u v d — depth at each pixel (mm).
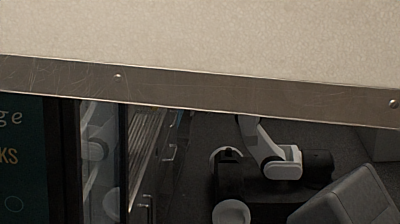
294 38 924
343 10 902
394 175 5400
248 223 4806
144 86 973
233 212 4791
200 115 5964
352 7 899
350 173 3888
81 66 973
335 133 5808
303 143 5689
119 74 970
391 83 932
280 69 943
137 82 972
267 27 923
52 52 974
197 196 5150
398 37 907
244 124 4732
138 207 3778
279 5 910
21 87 996
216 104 970
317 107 954
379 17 900
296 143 5687
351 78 936
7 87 999
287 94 952
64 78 983
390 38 909
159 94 975
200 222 4936
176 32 941
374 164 5499
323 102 950
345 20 907
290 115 963
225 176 4988
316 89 944
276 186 4956
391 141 5462
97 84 980
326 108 953
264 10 915
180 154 5252
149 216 3831
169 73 961
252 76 948
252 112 968
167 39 946
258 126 4852
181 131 5392
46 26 960
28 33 967
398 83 931
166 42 948
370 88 934
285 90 950
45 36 966
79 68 974
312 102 952
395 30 904
